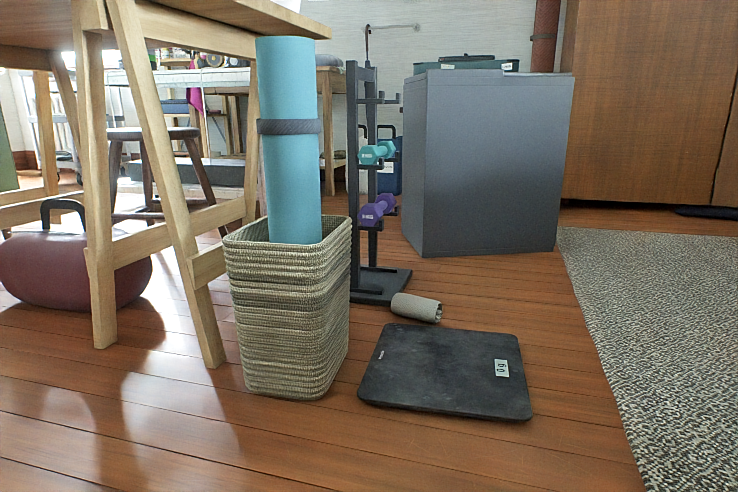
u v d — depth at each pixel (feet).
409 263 5.079
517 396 2.595
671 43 6.643
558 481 2.103
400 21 9.462
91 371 3.015
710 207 7.117
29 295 3.887
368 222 3.872
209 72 6.542
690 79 6.700
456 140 4.907
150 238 3.584
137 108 2.629
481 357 3.003
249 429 2.458
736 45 6.438
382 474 2.149
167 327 3.618
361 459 2.242
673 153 7.025
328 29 4.332
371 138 4.269
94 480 2.126
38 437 2.409
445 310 3.891
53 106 11.998
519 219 5.276
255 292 2.495
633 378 2.870
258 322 2.565
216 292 4.304
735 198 6.872
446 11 9.165
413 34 9.462
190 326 3.632
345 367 3.043
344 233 2.775
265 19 3.436
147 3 2.799
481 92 4.796
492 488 2.066
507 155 5.034
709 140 6.846
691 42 6.573
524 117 4.937
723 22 6.407
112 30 2.574
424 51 9.494
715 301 3.998
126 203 8.456
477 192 5.111
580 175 7.486
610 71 6.956
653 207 7.831
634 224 6.704
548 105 4.935
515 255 5.337
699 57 6.596
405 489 2.064
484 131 4.921
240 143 11.053
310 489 2.068
